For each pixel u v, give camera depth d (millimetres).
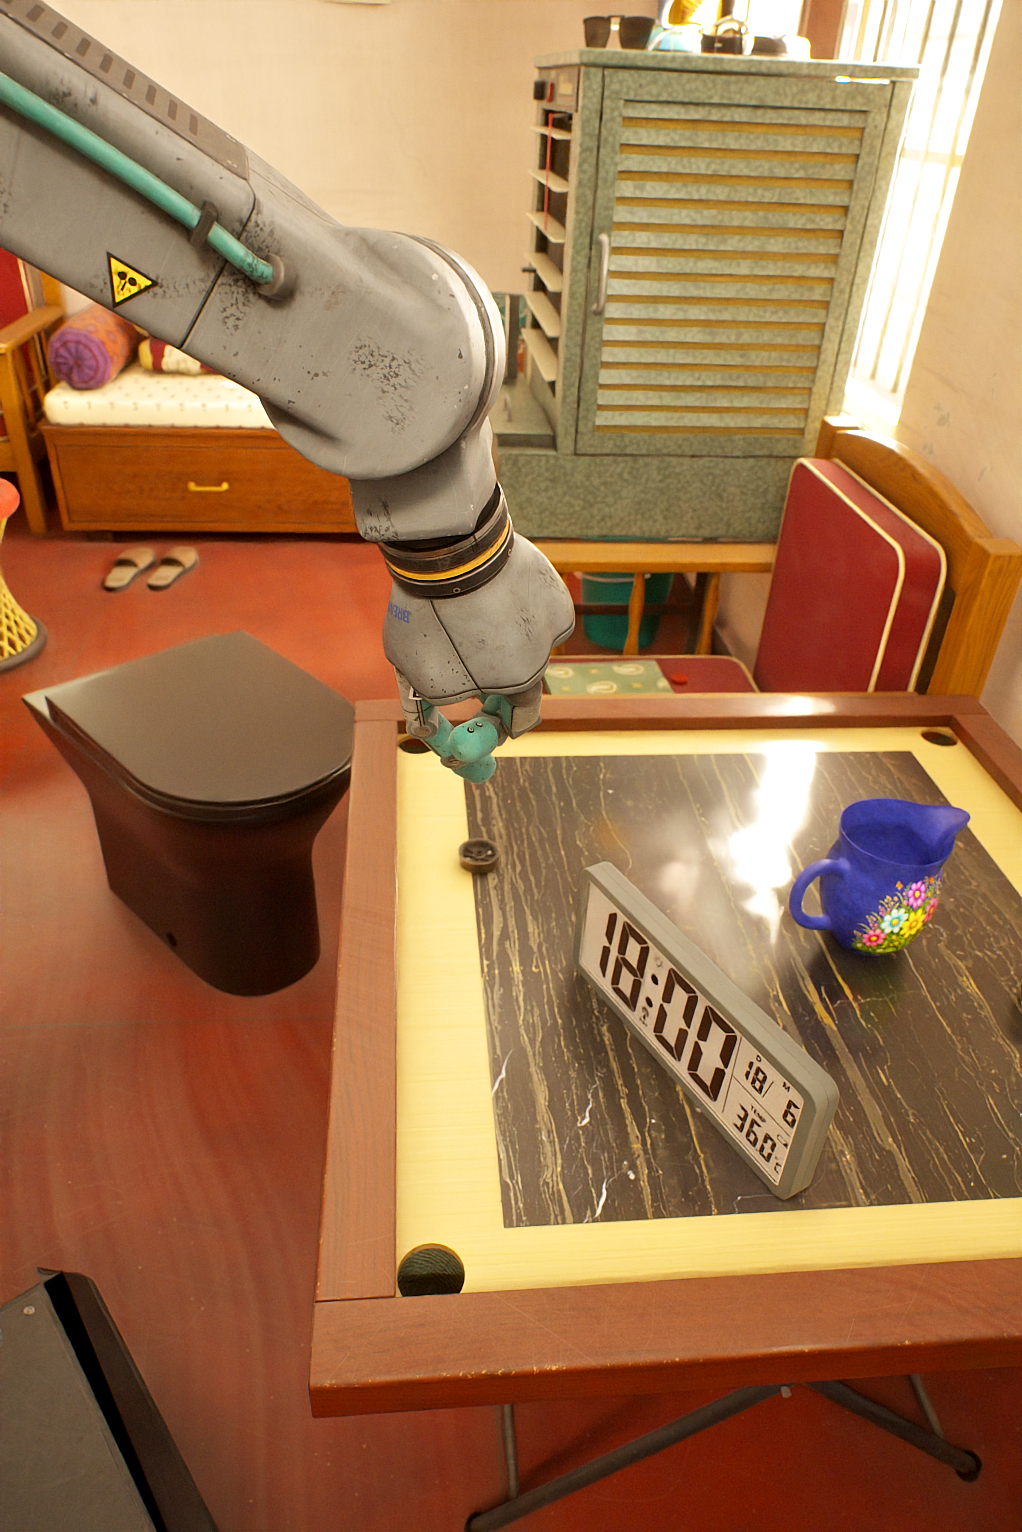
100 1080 1498
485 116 3262
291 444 376
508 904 953
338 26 3099
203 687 1531
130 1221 1317
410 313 344
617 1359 598
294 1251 1293
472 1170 719
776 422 1754
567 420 1720
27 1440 875
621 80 1455
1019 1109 781
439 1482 1086
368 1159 702
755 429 1764
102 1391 911
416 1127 747
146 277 319
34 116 280
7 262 3235
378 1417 1136
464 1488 1082
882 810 913
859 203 1571
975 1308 632
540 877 987
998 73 1354
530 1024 832
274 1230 1315
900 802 906
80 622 2724
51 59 280
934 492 1365
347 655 2629
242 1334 1205
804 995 872
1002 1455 1130
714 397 1723
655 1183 716
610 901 804
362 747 1133
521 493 1784
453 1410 1146
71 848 1938
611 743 1196
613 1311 621
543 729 1209
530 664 469
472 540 426
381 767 1102
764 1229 691
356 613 2837
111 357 2945
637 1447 965
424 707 537
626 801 1099
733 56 1448
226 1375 1167
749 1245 681
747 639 2390
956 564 1313
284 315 335
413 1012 839
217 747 1410
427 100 3225
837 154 1539
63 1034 1567
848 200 1569
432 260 345
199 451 3026
